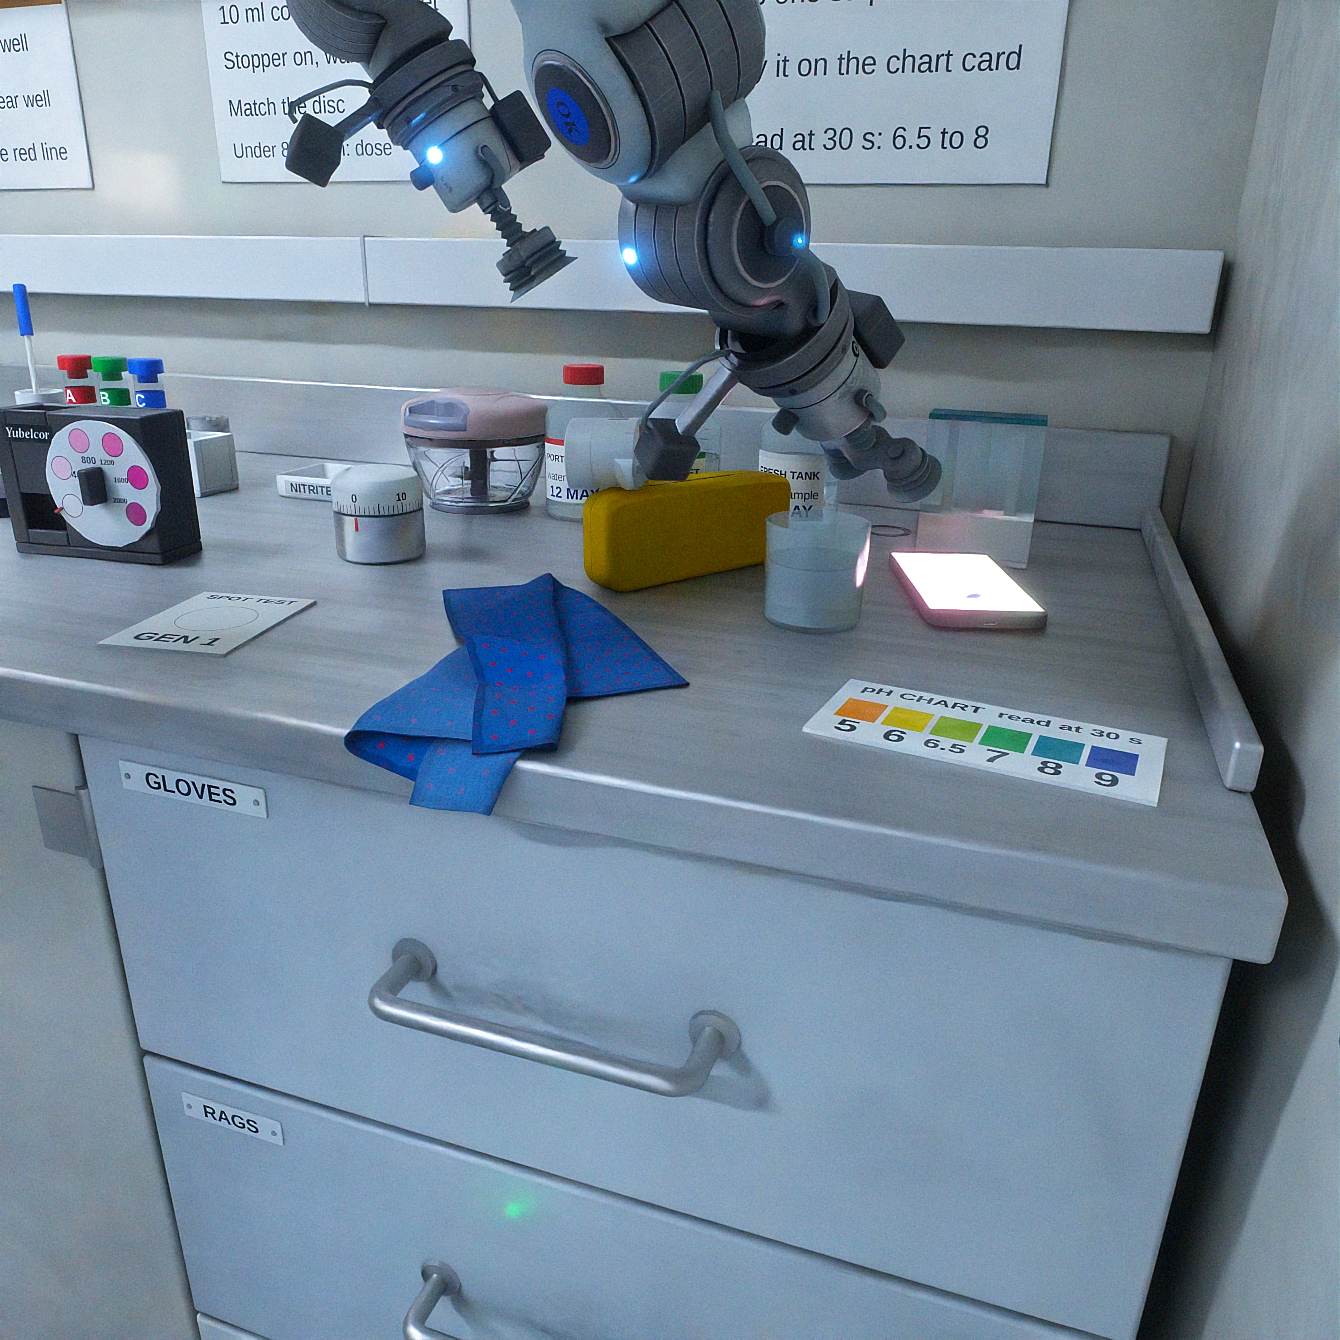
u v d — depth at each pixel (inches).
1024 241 33.54
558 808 17.52
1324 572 17.59
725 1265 21.17
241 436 45.01
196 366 45.33
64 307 46.57
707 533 27.81
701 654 22.56
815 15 33.20
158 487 27.21
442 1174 23.04
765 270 17.92
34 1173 28.56
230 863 21.94
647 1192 21.19
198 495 36.36
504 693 19.00
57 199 44.81
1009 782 17.14
